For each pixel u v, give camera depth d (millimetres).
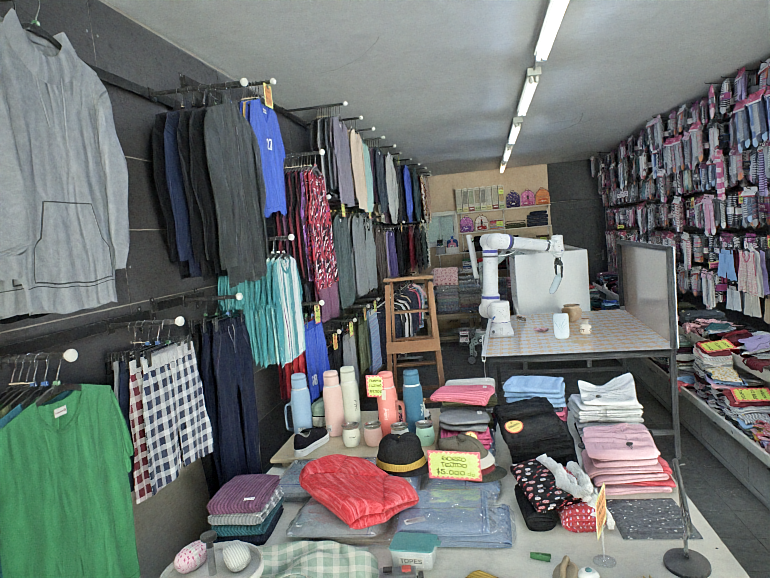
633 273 5307
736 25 3443
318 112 4664
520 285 6593
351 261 4826
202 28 2710
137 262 2405
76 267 1588
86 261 1628
